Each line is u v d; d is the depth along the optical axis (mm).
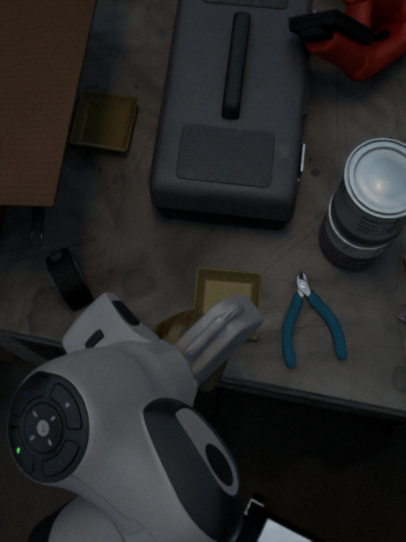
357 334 859
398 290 873
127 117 950
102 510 436
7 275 899
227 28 864
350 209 725
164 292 884
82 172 936
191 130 823
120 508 430
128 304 882
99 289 889
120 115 952
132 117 935
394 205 703
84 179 933
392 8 895
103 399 433
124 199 922
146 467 433
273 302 875
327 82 960
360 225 736
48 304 886
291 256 891
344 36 814
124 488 427
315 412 1695
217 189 804
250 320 617
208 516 434
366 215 707
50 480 423
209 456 462
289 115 826
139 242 904
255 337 843
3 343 1372
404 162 716
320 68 966
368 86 956
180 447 447
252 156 810
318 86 958
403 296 870
